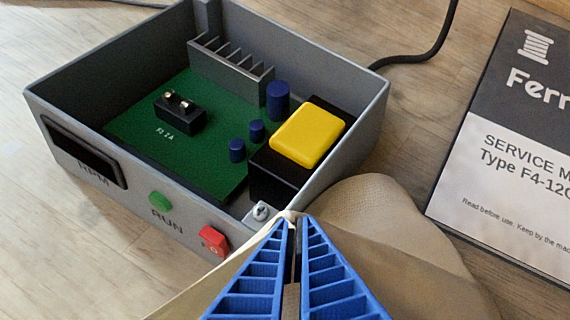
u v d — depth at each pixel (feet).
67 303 0.805
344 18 1.551
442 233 1.027
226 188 0.961
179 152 0.996
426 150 1.227
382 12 1.623
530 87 1.465
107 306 0.815
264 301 0.357
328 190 0.942
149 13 1.361
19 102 1.060
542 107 1.409
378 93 1.041
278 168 0.919
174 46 1.152
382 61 1.370
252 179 0.946
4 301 0.787
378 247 0.675
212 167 0.988
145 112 1.048
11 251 0.842
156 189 0.811
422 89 1.390
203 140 1.030
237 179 0.981
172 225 0.876
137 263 0.875
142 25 1.031
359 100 1.149
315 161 0.924
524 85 1.465
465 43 1.603
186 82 1.135
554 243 1.077
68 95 0.933
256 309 0.357
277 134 0.941
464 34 1.639
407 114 1.304
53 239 0.872
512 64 1.529
